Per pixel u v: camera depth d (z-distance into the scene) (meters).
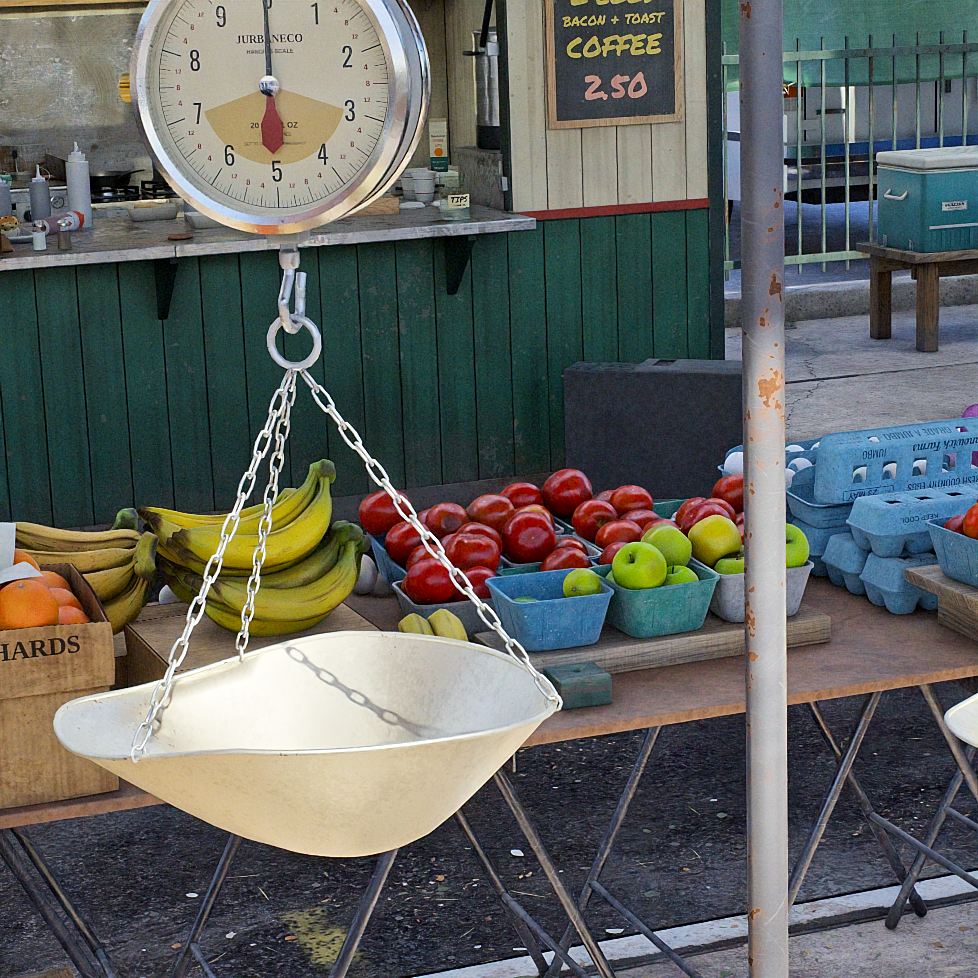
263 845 4.513
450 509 3.471
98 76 9.013
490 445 7.228
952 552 3.122
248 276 6.849
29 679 2.617
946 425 3.490
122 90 1.638
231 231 6.807
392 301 7.021
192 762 1.603
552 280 7.191
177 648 2.817
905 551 3.348
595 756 4.949
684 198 7.293
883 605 3.343
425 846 4.479
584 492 3.605
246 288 6.854
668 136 7.231
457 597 3.181
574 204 7.166
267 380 6.933
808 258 10.737
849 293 10.765
